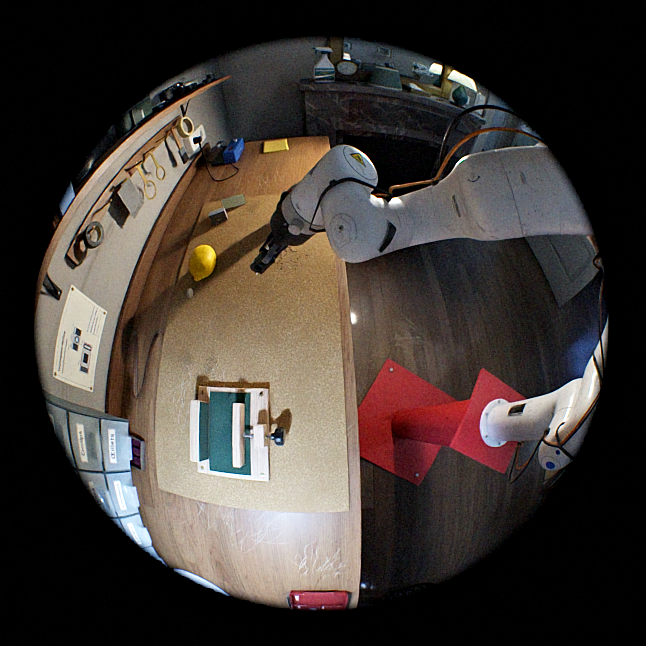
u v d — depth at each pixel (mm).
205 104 705
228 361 486
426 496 975
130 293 508
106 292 426
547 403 270
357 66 669
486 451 424
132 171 418
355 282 1476
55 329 241
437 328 1357
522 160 95
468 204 156
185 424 429
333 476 398
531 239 1648
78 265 311
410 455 1065
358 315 1389
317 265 581
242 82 782
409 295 1444
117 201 409
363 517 946
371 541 878
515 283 1511
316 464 407
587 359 1216
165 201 652
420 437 791
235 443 376
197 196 721
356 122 958
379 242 233
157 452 397
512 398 471
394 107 836
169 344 499
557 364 1231
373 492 1004
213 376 473
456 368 1258
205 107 718
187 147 686
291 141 875
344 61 638
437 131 934
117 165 351
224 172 779
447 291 1461
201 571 262
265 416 431
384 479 1031
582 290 1551
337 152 219
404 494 990
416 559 787
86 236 290
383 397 1192
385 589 671
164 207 638
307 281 563
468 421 458
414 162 1227
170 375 470
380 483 1023
